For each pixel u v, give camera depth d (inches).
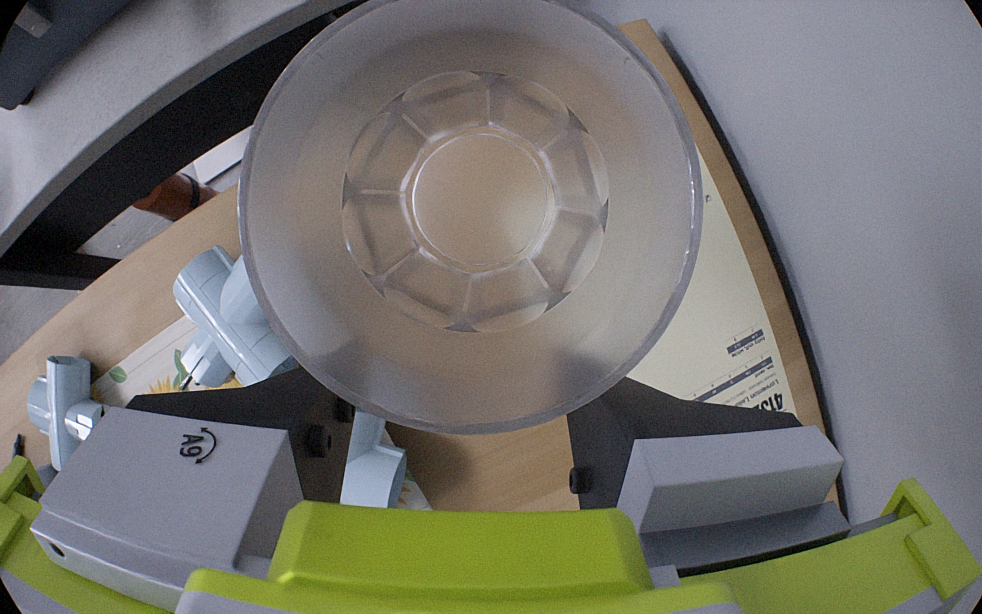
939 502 8.20
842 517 2.67
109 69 11.88
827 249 10.87
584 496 4.08
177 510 2.08
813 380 13.76
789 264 12.95
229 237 12.03
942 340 7.46
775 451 2.83
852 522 13.09
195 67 12.21
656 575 2.07
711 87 12.63
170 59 11.97
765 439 2.95
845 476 13.10
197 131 20.19
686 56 12.93
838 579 2.22
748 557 2.50
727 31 10.46
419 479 12.13
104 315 11.86
